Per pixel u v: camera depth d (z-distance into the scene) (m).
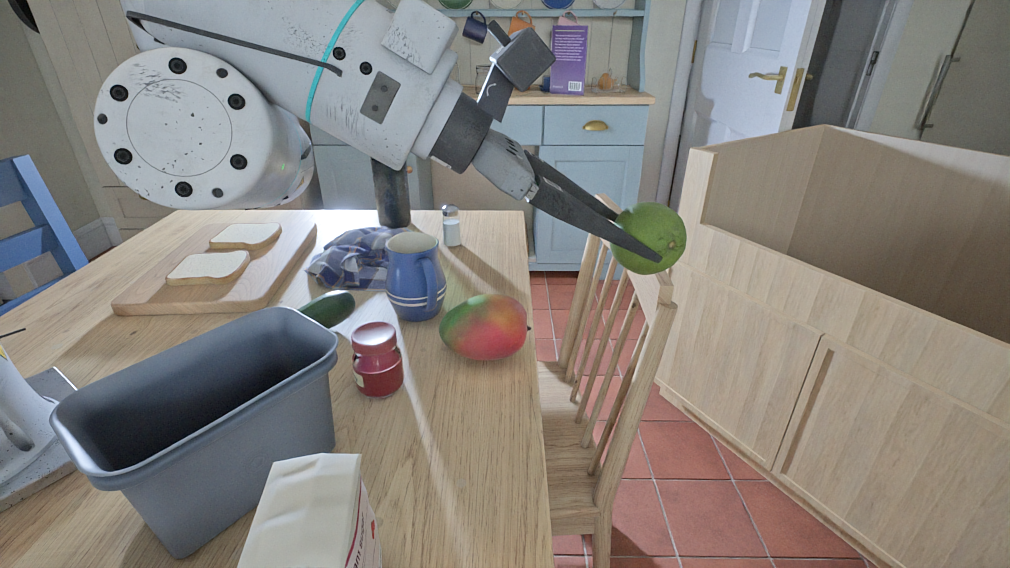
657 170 2.612
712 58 2.147
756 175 1.469
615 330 2.075
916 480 0.992
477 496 0.487
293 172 0.409
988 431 0.870
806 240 1.685
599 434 1.565
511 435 0.557
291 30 0.303
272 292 0.824
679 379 1.510
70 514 0.471
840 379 1.077
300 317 0.521
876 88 2.390
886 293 1.510
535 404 0.601
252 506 0.468
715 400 1.404
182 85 0.297
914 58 2.341
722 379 1.364
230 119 0.305
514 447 0.542
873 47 2.363
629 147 2.149
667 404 1.684
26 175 0.960
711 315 1.344
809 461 1.190
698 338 1.404
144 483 0.374
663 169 2.592
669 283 0.648
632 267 0.414
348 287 0.855
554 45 2.035
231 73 0.305
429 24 0.307
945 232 1.348
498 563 0.428
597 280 0.993
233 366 0.510
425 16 0.305
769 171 1.495
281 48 0.306
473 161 0.356
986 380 0.870
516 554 0.435
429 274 0.690
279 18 0.300
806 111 3.097
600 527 0.845
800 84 1.579
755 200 1.520
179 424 0.478
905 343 0.967
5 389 0.496
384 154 0.351
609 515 0.833
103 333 0.737
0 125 2.230
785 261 1.142
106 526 0.460
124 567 0.426
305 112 0.338
